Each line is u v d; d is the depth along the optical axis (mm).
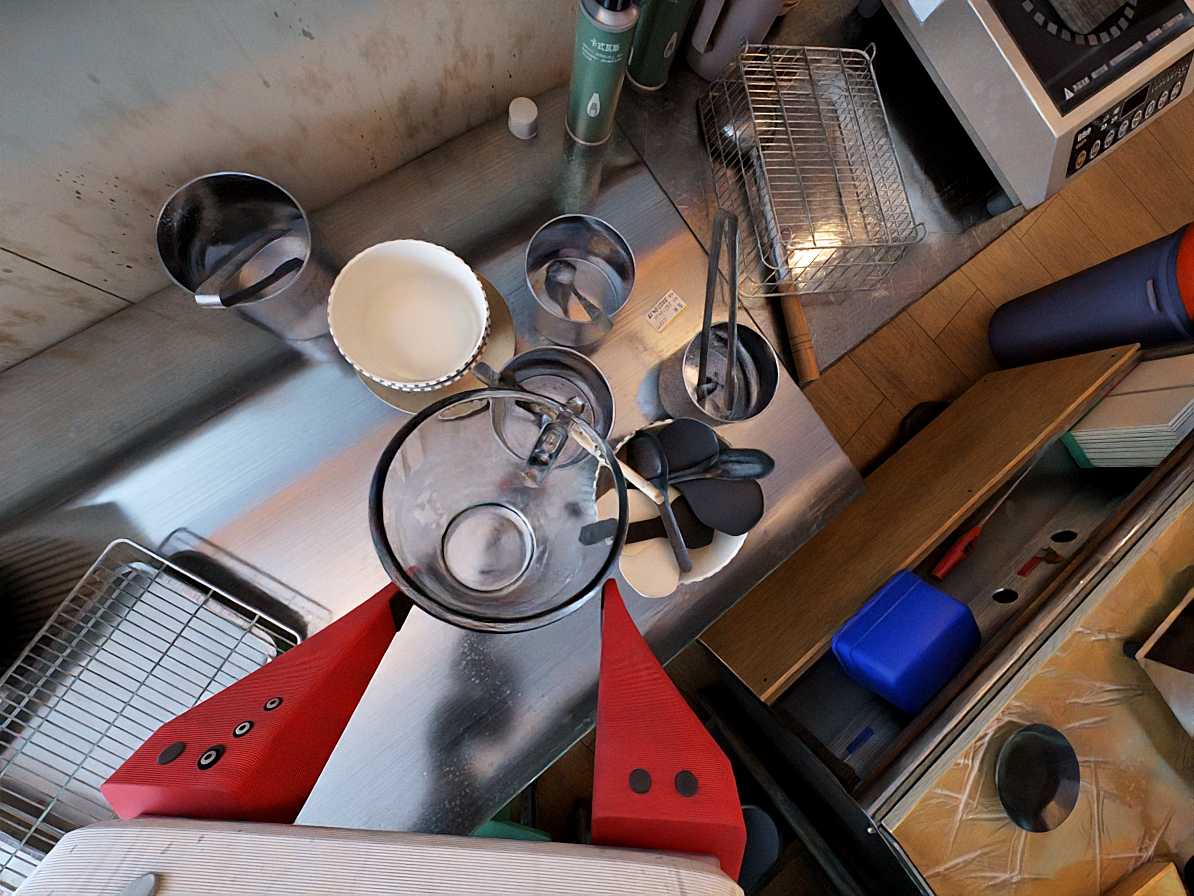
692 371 592
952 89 649
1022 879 602
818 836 813
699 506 496
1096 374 1114
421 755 497
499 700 516
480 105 559
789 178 658
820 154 671
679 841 82
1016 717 623
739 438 596
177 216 412
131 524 470
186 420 487
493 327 540
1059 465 1062
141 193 404
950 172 709
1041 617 674
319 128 455
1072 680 644
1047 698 634
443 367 485
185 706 433
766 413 606
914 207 691
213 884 69
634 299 589
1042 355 1507
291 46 376
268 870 70
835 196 668
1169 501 725
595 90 510
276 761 96
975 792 602
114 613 431
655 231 603
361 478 512
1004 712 620
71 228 394
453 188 561
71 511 462
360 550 505
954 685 666
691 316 600
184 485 481
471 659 514
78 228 398
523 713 519
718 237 416
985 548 1006
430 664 507
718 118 611
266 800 93
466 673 512
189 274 427
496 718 513
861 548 1085
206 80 360
